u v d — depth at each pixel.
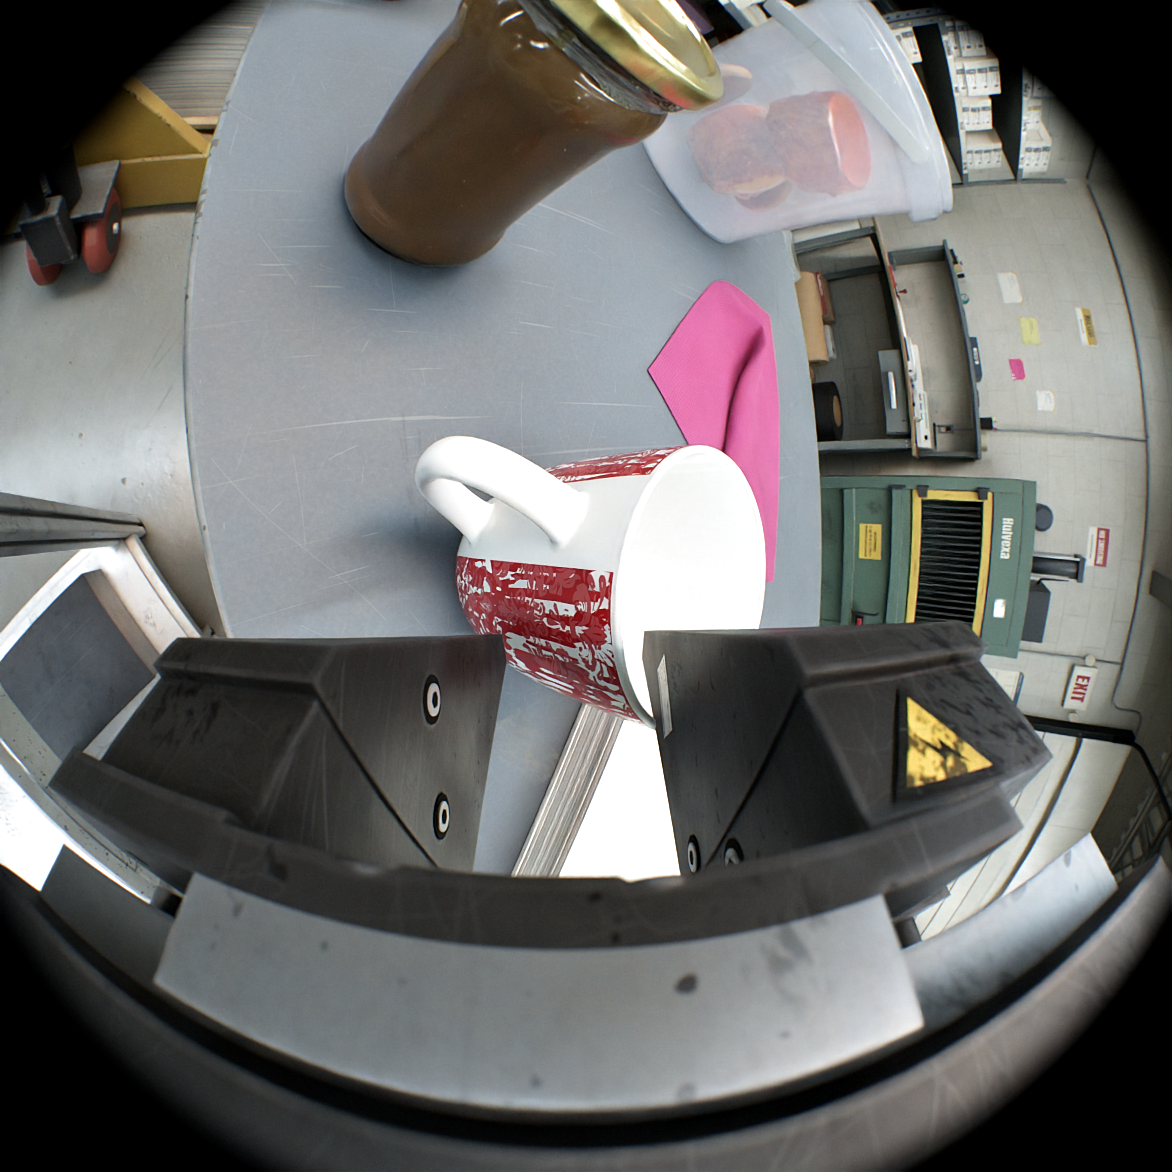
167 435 0.553
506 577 0.119
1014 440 1.705
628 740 0.203
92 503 0.454
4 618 0.308
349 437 0.127
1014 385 1.604
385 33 0.080
